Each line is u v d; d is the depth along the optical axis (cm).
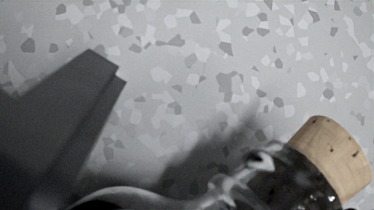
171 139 8.3
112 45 8.0
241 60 8.6
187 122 8.3
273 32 8.8
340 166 6.1
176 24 8.3
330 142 6.2
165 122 8.2
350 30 9.2
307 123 6.8
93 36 7.9
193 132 8.4
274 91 8.7
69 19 7.8
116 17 8.0
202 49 8.4
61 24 7.8
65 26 7.8
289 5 8.9
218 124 8.5
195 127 8.4
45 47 7.7
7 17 7.6
